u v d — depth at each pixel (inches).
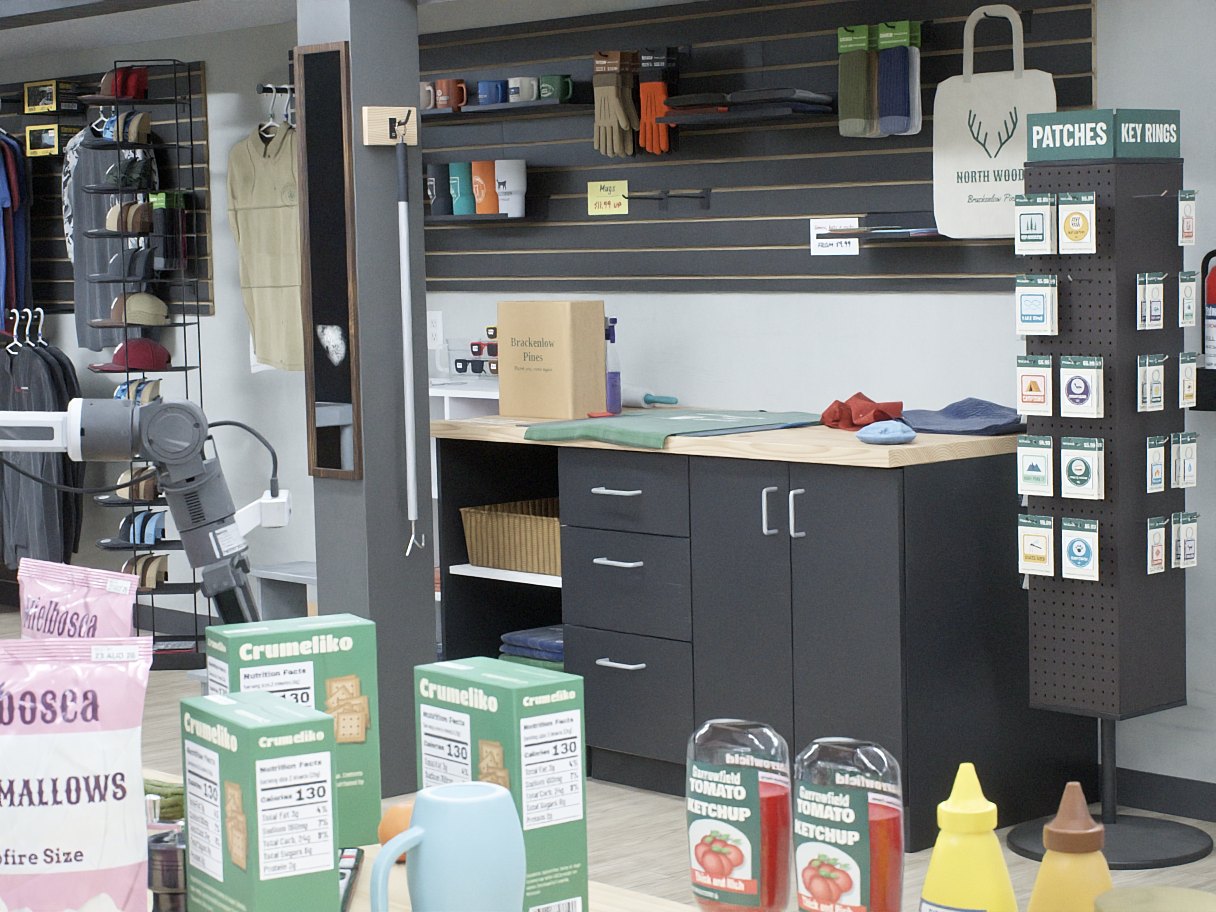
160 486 93.70
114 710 73.86
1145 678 213.57
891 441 218.13
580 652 246.20
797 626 224.56
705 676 233.64
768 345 262.55
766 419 246.84
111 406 93.34
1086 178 209.86
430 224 300.70
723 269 265.47
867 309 252.19
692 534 233.50
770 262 260.43
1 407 356.86
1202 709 226.55
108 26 334.78
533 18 285.61
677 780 242.06
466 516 261.35
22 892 73.45
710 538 231.80
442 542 261.96
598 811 236.68
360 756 91.81
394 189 241.73
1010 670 225.92
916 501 216.33
